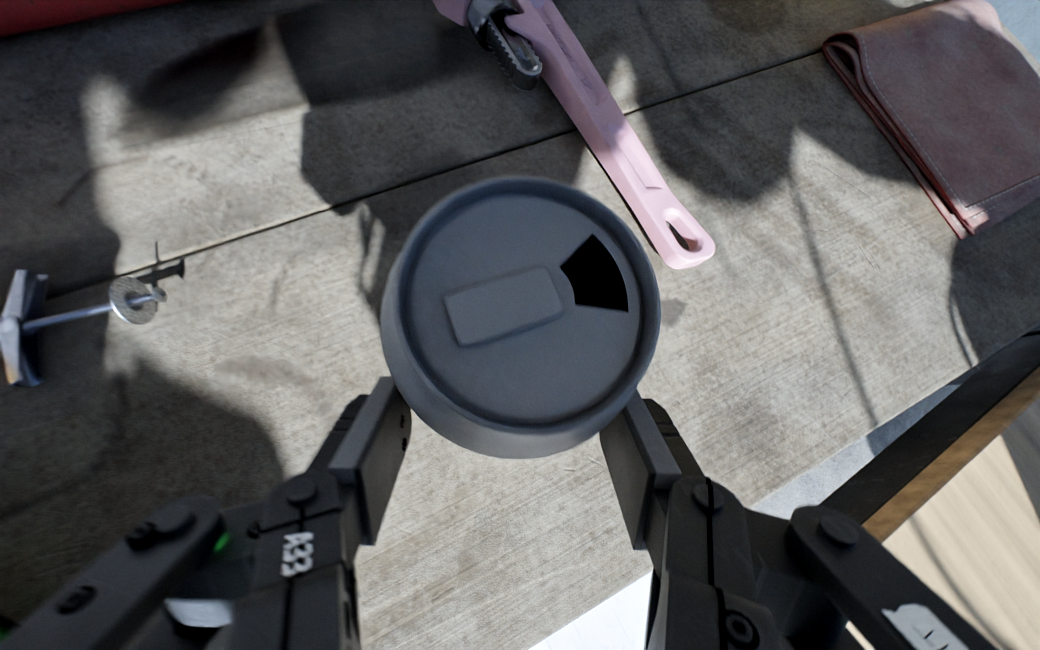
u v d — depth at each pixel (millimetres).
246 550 66
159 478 168
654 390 204
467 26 257
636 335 83
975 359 231
